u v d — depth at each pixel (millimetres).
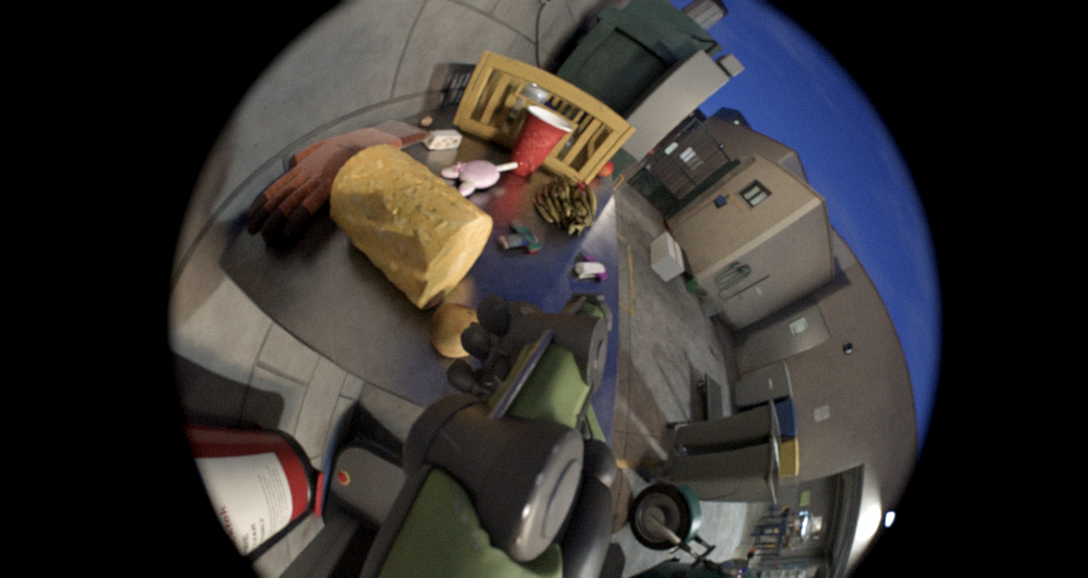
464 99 227
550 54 487
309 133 77
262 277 69
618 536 938
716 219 2856
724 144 3273
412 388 133
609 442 201
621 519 1005
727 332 3578
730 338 3588
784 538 1152
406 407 749
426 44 109
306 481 120
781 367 2115
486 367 97
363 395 658
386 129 149
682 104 436
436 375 146
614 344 259
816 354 1902
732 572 306
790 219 1553
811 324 2113
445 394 145
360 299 130
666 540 725
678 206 3595
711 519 1428
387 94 152
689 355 2167
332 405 421
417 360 142
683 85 367
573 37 441
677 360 1972
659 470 1317
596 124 269
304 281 101
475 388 97
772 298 2683
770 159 1758
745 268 2378
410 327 148
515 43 275
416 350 145
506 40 239
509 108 253
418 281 111
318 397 337
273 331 156
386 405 702
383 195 92
